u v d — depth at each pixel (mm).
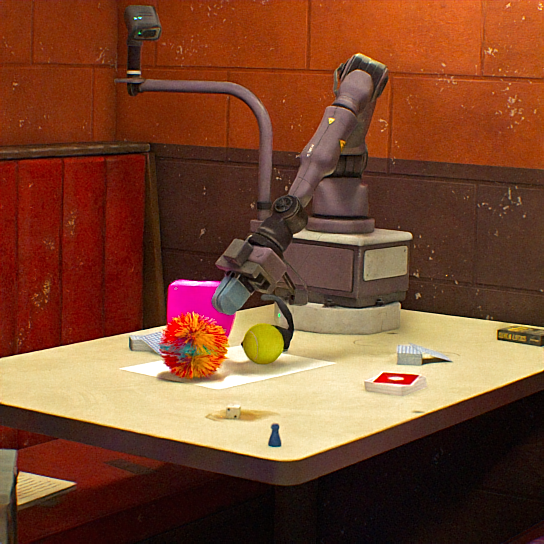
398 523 3152
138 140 3445
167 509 2783
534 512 2971
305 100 3182
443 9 2979
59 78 3305
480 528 3043
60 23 3289
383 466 3160
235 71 3276
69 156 3220
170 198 3409
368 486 3185
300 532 2543
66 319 3207
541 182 2897
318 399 2223
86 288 3234
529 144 2904
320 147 2445
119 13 3443
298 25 3174
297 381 2346
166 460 1976
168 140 3397
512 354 2617
